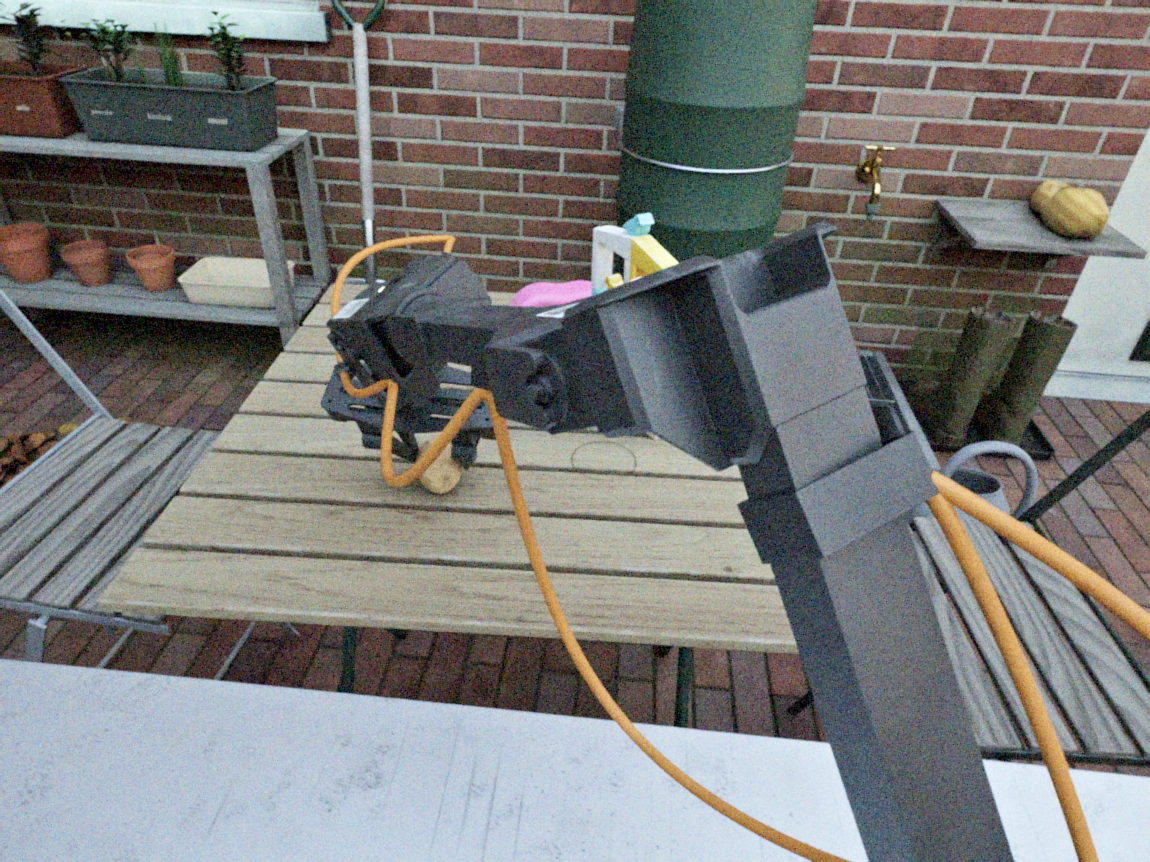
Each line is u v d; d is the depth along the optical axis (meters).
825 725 0.229
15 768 0.478
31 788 0.468
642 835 0.456
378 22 1.839
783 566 0.222
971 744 0.233
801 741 0.512
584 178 2.004
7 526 0.956
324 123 1.991
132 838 0.446
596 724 0.517
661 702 1.326
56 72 1.898
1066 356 2.309
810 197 1.972
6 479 1.737
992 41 1.732
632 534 0.664
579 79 1.866
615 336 0.209
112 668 1.347
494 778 0.483
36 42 1.826
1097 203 1.679
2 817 0.453
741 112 1.475
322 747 0.496
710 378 0.216
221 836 0.448
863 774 0.222
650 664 1.391
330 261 2.219
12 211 2.232
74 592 0.863
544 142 1.961
